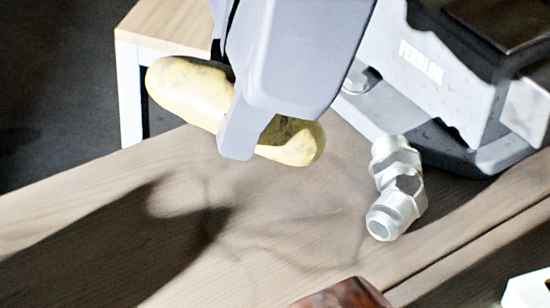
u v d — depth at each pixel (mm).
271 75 345
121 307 505
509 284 519
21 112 1937
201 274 528
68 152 1852
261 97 350
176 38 963
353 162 617
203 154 610
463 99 600
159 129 1933
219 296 517
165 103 447
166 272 527
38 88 2006
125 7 2292
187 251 541
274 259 542
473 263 554
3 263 522
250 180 594
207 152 612
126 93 1023
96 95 2005
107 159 598
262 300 517
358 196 591
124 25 974
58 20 2220
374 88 659
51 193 569
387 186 569
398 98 652
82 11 2261
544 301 507
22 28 2180
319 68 349
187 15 1000
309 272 537
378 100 648
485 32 574
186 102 440
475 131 601
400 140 590
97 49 2140
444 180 611
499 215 589
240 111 406
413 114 638
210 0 476
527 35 576
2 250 530
